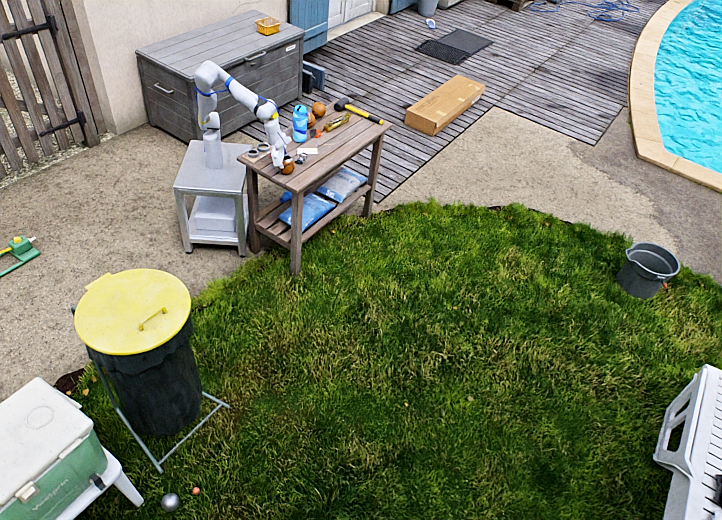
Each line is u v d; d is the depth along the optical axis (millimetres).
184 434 2398
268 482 2249
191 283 3027
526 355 2885
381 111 4653
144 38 3765
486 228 3594
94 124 3766
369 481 2294
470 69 5448
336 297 3074
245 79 3939
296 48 4255
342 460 2389
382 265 3301
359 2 6022
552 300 3223
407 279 3238
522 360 2891
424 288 3166
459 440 2484
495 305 3161
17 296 2835
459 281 3224
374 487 2318
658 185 4274
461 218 3710
